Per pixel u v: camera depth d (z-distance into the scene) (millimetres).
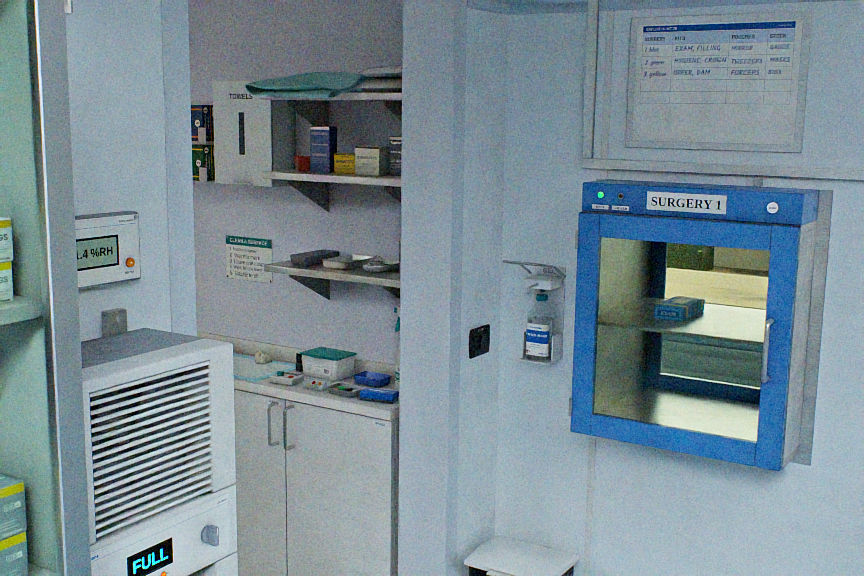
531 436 3051
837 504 2600
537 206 2935
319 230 3372
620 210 2622
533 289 2979
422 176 2771
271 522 3274
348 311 3355
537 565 2886
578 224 2666
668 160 2710
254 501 3301
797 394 2545
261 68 3408
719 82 2602
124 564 1575
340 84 3098
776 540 2698
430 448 2884
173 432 1694
